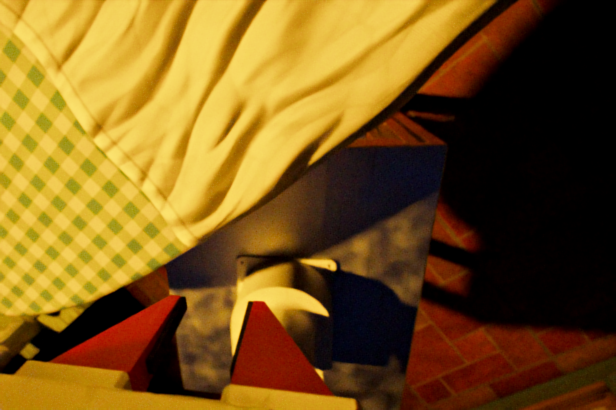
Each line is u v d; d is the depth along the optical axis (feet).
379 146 1.382
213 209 1.058
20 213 1.234
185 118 0.977
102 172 1.105
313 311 1.453
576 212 3.568
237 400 0.263
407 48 0.786
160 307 0.400
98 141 1.057
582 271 3.774
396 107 0.895
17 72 1.035
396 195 1.439
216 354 1.986
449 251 3.982
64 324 2.812
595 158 3.346
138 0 0.883
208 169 1.018
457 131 3.493
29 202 1.207
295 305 1.450
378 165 1.407
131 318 0.382
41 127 1.086
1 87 1.065
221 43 0.883
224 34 0.874
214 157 1.000
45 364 0.310
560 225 3.639
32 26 0.962
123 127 1.023
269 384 0.283
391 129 1.657
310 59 0.853
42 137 1.099
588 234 3.619
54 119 1.067
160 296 5.102
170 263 1.804
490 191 3.648
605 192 3.440
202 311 1.885
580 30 3.004
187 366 2.070
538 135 3.367
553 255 3.770
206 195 1.048
